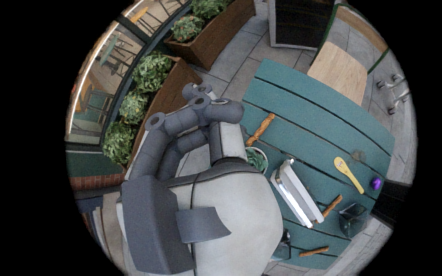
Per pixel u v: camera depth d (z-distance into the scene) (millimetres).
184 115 95
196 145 116
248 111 438
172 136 101
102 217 967
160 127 90
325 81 651
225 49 1240
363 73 605
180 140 111
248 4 988
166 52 1053
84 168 679
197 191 56
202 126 117
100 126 1445
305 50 1116
